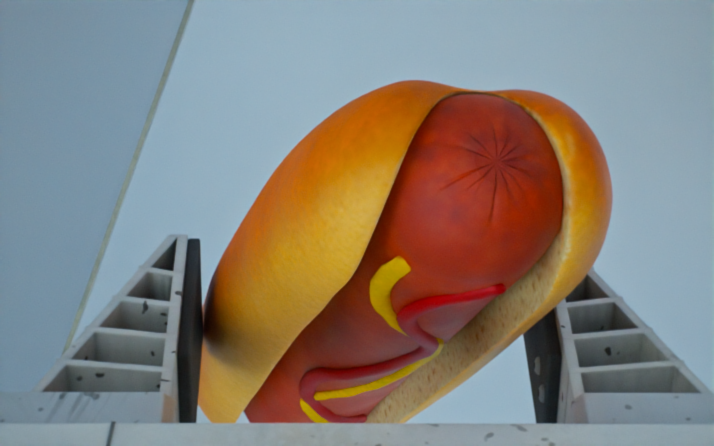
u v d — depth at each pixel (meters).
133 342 0.306
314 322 0.316
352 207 0.260
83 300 1.759
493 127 0.259
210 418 0.372
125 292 0.315
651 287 0.455
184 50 0.518
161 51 0.517
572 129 0.263
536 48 0.457
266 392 0.362
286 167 0.279
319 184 0.264
